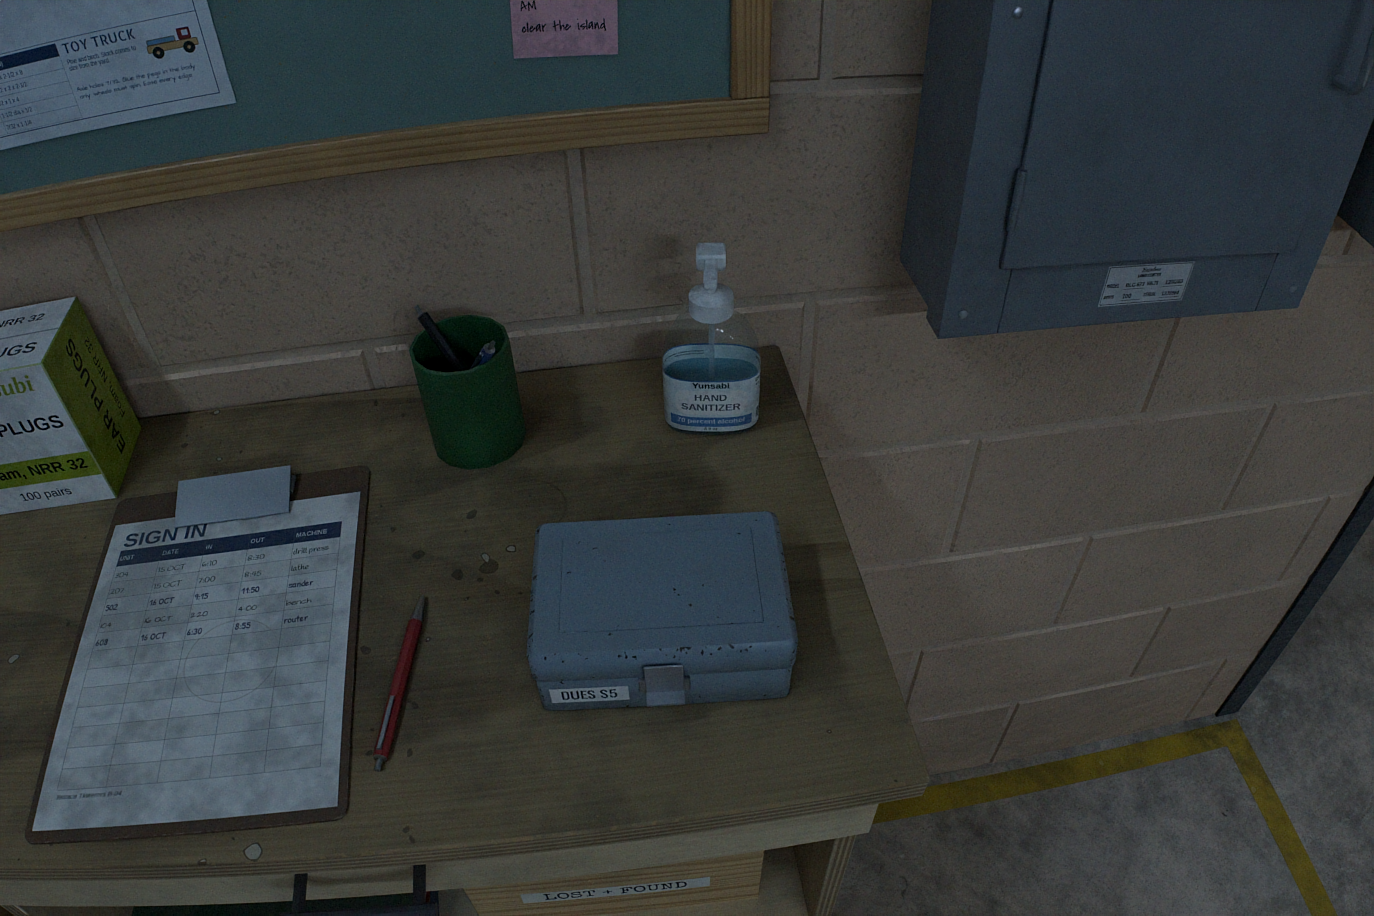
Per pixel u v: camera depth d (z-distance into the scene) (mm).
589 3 631
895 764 563
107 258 720
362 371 837
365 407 827
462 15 625
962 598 1218
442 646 637
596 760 572
